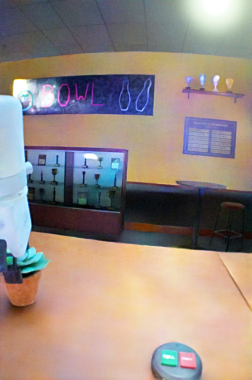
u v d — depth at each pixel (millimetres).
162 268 619
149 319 401
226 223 3976
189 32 2950
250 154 3732
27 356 289
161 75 3785
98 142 4143
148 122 3949
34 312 393
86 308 424
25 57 4040
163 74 3777
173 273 590
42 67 4099
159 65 3762
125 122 4013
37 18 2730
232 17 2460
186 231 4112
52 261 617
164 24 2815
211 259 683
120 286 517
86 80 3993
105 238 3748
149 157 4036
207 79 3665
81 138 4183
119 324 383
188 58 3659
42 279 516
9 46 3524
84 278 542
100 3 2424
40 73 4124
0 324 345
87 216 3910
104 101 4001
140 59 3797
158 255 707
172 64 3723
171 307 440
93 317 398
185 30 2910
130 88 3893
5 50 3670
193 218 4064
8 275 345
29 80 4165
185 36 3091
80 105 4080
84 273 567
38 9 2530
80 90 4039
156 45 3480
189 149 3896
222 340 340
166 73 3766
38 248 696
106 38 3337
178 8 2424
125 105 3953
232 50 3295
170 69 3743
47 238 789
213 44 3203
